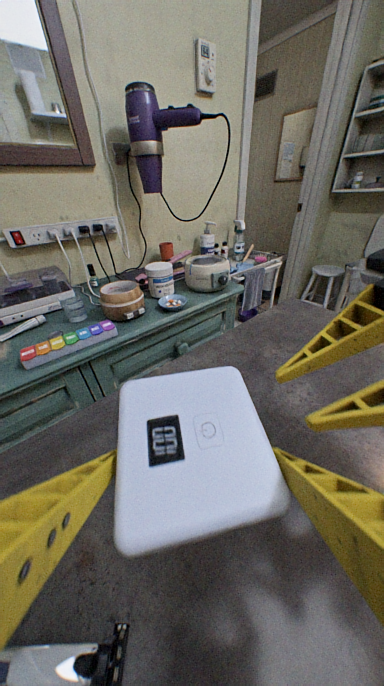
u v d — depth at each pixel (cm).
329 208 176.3
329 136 137.5
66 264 75.2
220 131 90.0
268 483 9.5
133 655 18.8
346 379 43.6
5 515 6.6
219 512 8.7
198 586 21.9
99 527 26.2
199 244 108.0
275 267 101.7
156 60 67.2
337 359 12.1
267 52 198.4
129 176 74.0
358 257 177.4
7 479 31.2
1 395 37.7
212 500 9.0
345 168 155.9
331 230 184.9
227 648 18.9
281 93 202.1
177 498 8.9
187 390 12.5
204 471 9.7
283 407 38.9
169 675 18.0
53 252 71.3
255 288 89.0
